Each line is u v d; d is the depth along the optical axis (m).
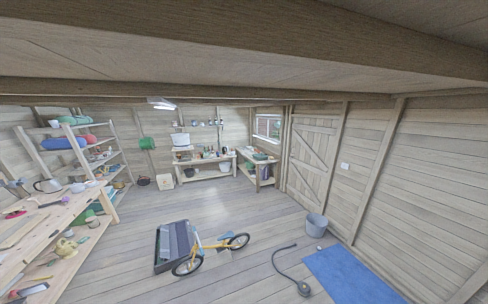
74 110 2.627
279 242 1.891
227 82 0.649
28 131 1.730
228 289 1.400
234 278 1.491
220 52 0.163
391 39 0.219
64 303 1.309
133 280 1.482
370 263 1.596
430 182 1.117
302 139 2.293
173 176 3.666
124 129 3.041
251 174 3.465
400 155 1.253
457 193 1.009
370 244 1.611
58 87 0.548
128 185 3.214
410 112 1.154
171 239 1.788
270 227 2.133
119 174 3.306
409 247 1.300
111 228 2.143
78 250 1.591
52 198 1.628
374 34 0.206
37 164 1.827
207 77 0.546
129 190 3.165
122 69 0.431
